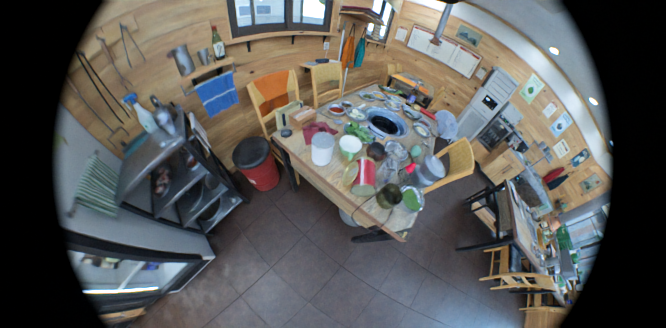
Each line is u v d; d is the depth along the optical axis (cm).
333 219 106.8
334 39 109.3
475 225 106.7
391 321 54.3
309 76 124.6
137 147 25.9
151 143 29.5
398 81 159.2
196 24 25.8
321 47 106.8
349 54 133.2
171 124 32.6
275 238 90.8
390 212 42.9
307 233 97.3
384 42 186.1
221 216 79.8
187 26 22.8
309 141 58.2
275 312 54.8
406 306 61.6
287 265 79.7
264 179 97.9
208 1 20.9
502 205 60.6
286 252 85.7
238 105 84.7
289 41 79.4
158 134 33.3
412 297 66.2
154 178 39.0
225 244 78.0
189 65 33.1
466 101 166.9
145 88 22.1
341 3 76.1
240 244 81.6
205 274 57.2
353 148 57.0
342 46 125.1
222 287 55.9
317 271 80.0
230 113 82.8
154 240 25.2
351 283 76.0
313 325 52.4
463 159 59.3
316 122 63.1
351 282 76.5
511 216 45.5
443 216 114.6
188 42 29.2
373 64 209.2
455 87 169.1
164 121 30.8
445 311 51.1
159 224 34.5
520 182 97.0
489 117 130.3
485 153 157.1
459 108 185.8
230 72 51.3
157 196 34.9
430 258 87.3
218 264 66.3
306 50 97.8
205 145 57.9
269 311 54.3
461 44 110.7
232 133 94.6
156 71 23.3
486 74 109.2
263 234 90.8
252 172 84.6
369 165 43.6
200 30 29.8
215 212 80.1
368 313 60.2
